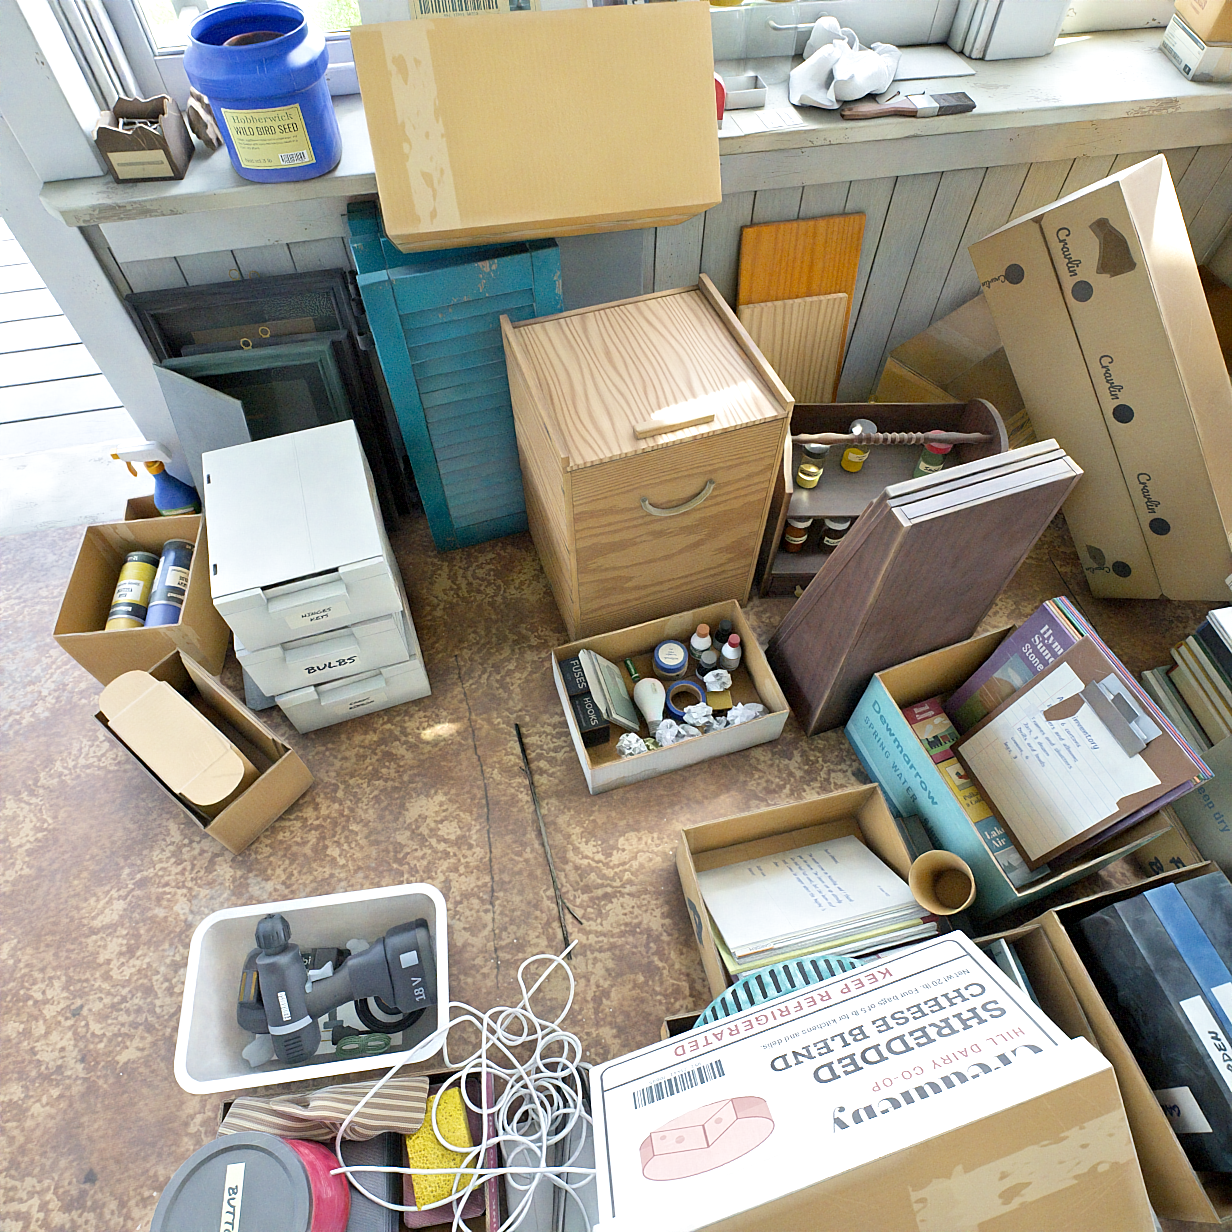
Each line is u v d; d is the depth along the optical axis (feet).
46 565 5.352
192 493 5.317
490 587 5.265
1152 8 4.648
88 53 3.601
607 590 4.486
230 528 3.879
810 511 4.710
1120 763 3.667
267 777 4.112
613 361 4.006
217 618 4.888
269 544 3.824
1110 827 3.808
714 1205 2.155
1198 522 4.416
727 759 4.593
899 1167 2.141
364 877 4.208
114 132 3.460
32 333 6.737
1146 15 4.674
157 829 4.344
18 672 4.888
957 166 4.705
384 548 3.984
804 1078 2.517
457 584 5.278
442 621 5.114
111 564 5.024
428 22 2.933
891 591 3.505
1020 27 4.339
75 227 3.973
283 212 4.126
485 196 3.154
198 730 4.114
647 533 4.191
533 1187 3.218
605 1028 3.814
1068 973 3.476
